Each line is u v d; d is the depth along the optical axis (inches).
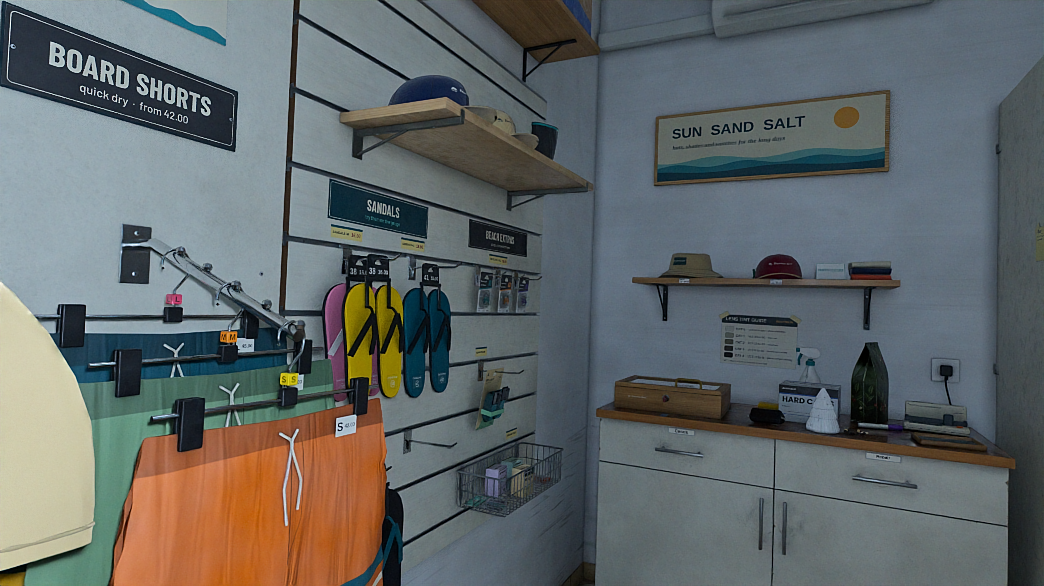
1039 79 68.21
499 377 72.37
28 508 16.80
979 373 82.94
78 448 17.67
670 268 95.51
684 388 84.76
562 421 98.05
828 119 92.47
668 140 103.92
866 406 83.10
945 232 85.45
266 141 43.39
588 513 108.37
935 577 68.18
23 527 16.71
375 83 53.97
